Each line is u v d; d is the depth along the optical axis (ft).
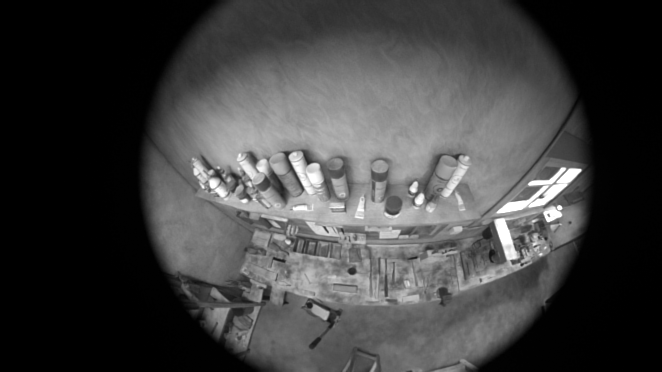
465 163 1.272
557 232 3.542
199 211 2.968
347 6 0.576
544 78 0.608
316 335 3.672
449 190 1.610
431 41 0.718
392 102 1.118
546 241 3.458
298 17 0.603
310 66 0.897
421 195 1.511
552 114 0.824
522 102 0.874
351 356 2.868
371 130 1.337
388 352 3.164
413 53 0.806
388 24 0.666
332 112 1.207
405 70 0.910
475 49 0.683
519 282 4.105
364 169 1.745
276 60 0.827
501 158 1.459
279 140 1.445
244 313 3.116
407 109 1.154
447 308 4.338
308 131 1.361
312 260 4.018
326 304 4.817
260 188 1.277
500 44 0.584
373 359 2.769
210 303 1.813
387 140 1.414
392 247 4.358
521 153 1.348
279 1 0.482
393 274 3.671
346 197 1.747
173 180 2.035
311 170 1.380
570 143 0.973
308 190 1.722
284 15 0.573
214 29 0.472
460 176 1.405
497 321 3.082
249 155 1.631
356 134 1.378
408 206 1.696
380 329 4.007
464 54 0.735
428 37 0.700
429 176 1.791
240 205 1.656
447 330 3.544
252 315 3.533
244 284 4.084
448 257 3.923
